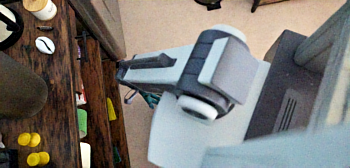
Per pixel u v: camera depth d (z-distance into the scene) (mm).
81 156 840
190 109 446
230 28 474
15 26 838
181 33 1862
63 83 878
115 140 1527
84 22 1173
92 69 1306
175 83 508
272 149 145
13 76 668
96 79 1290
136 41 1857
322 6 1883
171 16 1904
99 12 1219
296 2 1900
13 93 666
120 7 1942
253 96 607
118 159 1465
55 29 938
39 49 874
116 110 1578
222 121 593
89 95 1268
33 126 840
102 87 1277
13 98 672
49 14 925
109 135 1214
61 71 891
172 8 1923
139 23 1898
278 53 625
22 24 937
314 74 607
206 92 424
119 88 1762
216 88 418
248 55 445
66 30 937
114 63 1666
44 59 906
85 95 1269
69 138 825
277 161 129
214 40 453
